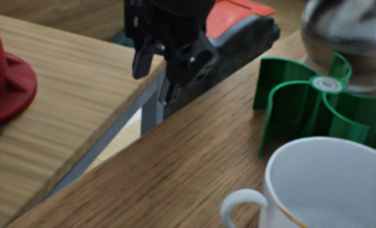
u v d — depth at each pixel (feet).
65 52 2.361
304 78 1.352
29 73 2.110
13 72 2.106
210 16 5.037
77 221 1.033
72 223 1.027
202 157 1.243
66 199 1.083
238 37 4.806
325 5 1.466
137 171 1.178
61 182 1.725
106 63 2.307
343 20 1.429
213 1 1.598
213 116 1.398
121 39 7.829
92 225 1.028
